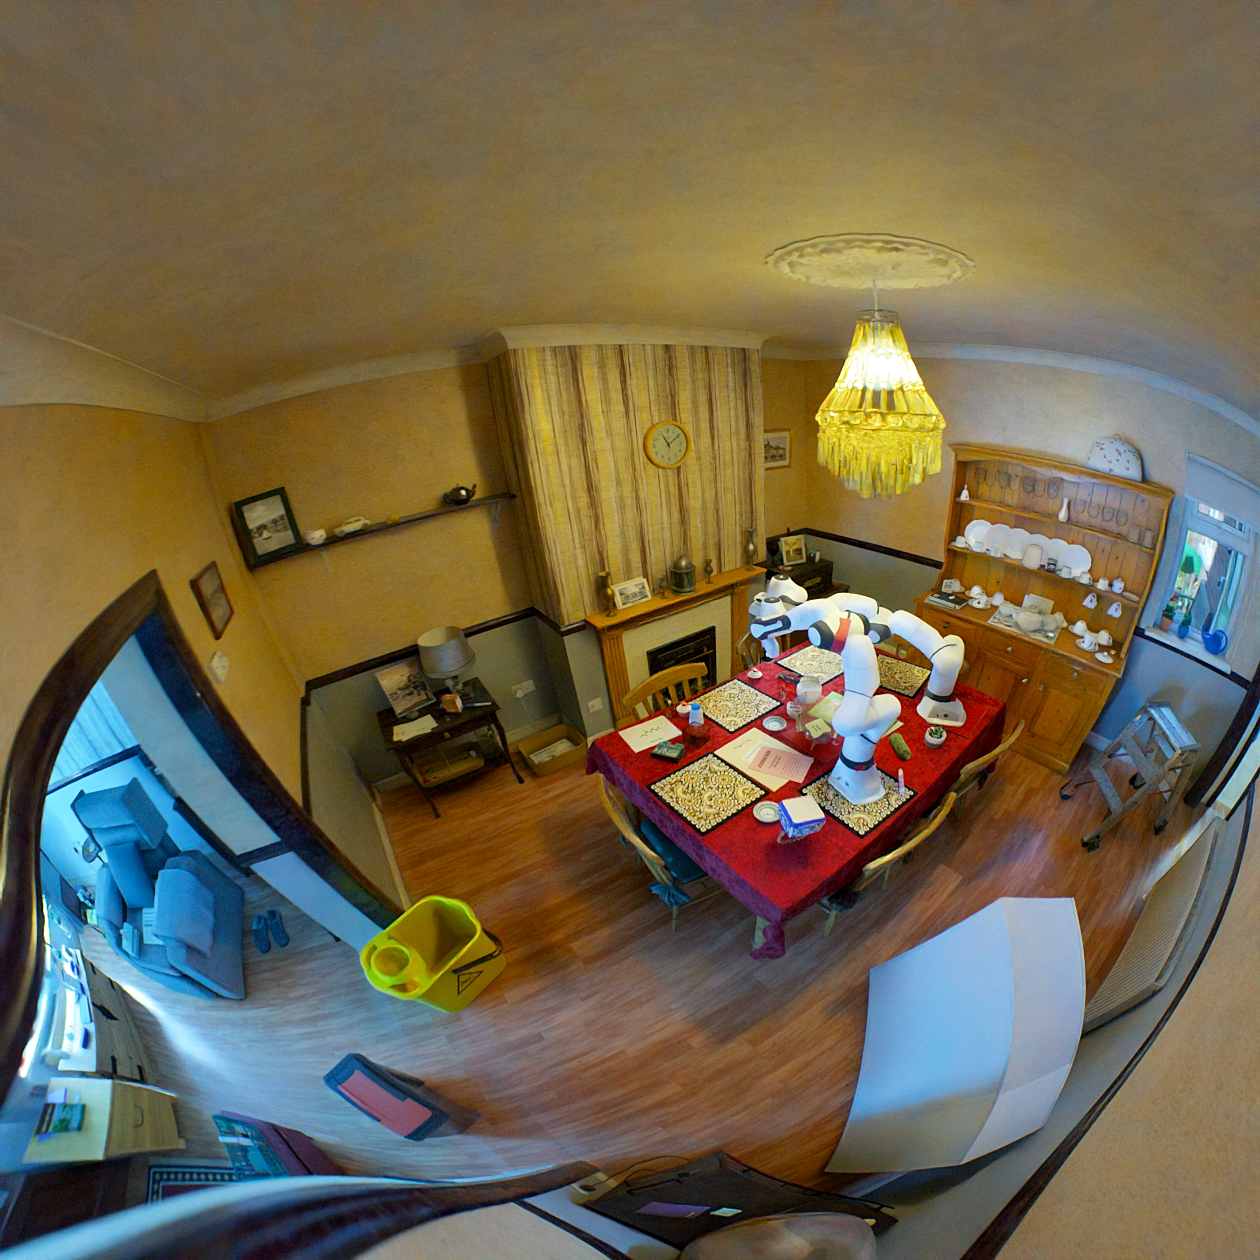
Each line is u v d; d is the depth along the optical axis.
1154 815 1.612
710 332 2.159
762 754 1.787
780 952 1.248
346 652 2.211
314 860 1.257
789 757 1.752
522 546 2.502
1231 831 0.662
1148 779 1.404
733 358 2.355
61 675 0.330
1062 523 2.010
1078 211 0.213
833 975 1.448
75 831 1.187
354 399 1.760
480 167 0.376
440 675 2.253
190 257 0.251
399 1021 1.270
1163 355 0.806
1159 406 1.286
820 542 3.773
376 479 1.981
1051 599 2.315
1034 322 1.172
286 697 1.745
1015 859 1.749
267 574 1.839
